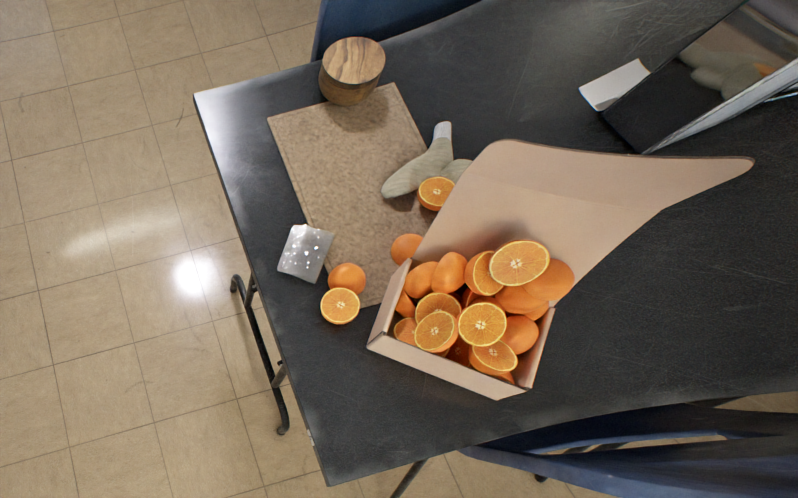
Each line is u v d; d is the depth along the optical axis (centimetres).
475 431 85.3
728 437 101.1
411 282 83.9
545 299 76.9
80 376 167.1
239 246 180.5
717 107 92.3
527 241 73.6
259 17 213.0
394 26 119.2
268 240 97.7
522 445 106.0
